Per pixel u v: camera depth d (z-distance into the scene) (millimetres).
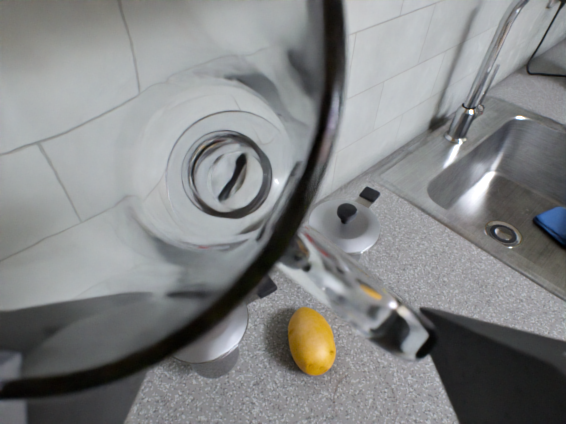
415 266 597
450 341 87
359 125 634
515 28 896
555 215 915
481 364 73
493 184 1006
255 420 433
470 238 637
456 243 633
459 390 82
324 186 673
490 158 993
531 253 842
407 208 688
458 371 83
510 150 986
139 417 431
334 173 671
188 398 447
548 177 951
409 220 667
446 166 776
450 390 86
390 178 743
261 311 532
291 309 536
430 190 768
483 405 72
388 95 644
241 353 488
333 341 462
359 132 648
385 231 647
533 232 888
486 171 1032
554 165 928
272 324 519
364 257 606
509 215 925
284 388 460
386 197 707
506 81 1062
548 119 917
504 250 623
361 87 570
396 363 486
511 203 956
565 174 920
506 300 558
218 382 462
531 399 59
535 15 942
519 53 1034
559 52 1213
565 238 862
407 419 440
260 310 533
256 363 480
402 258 607
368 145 702
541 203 960
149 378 462
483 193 979
